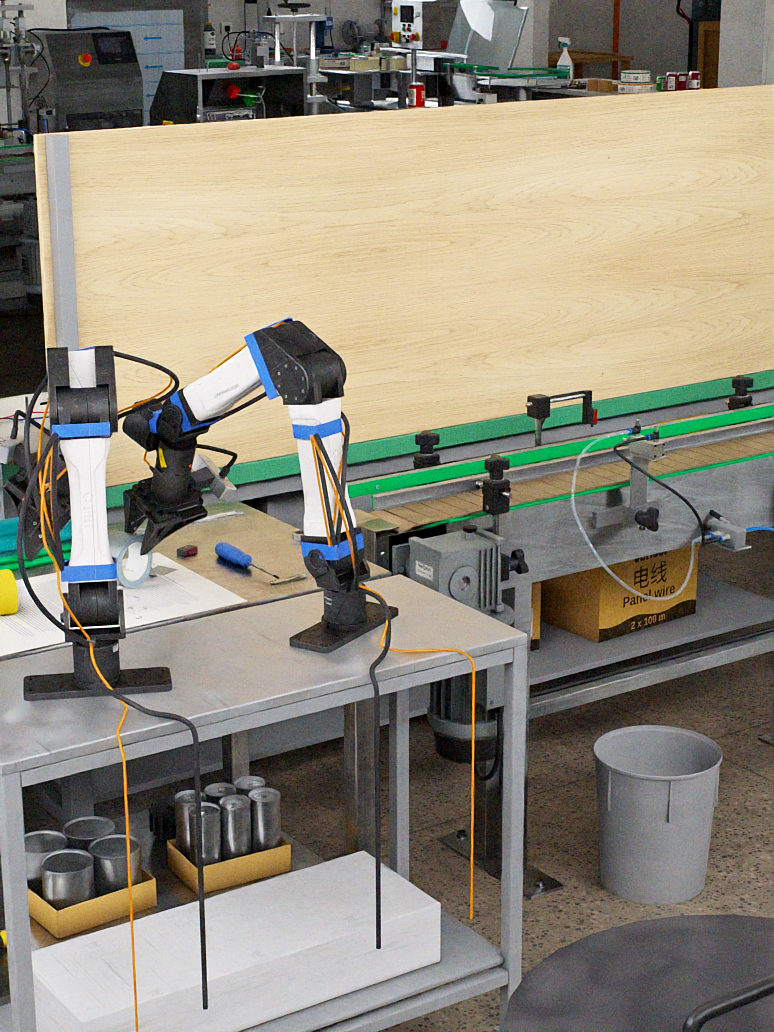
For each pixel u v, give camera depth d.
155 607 2.990
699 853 3.631
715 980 1.438
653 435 3.555
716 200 4.110
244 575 3.137
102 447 2.605
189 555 3.238
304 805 4.053
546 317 3.925
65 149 3.221
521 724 2.905
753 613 4.632
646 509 3.651
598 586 4.410
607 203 3.943
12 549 3.267
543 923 3.571
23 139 8.702
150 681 2.668
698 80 11.579
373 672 2.712
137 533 3.336
